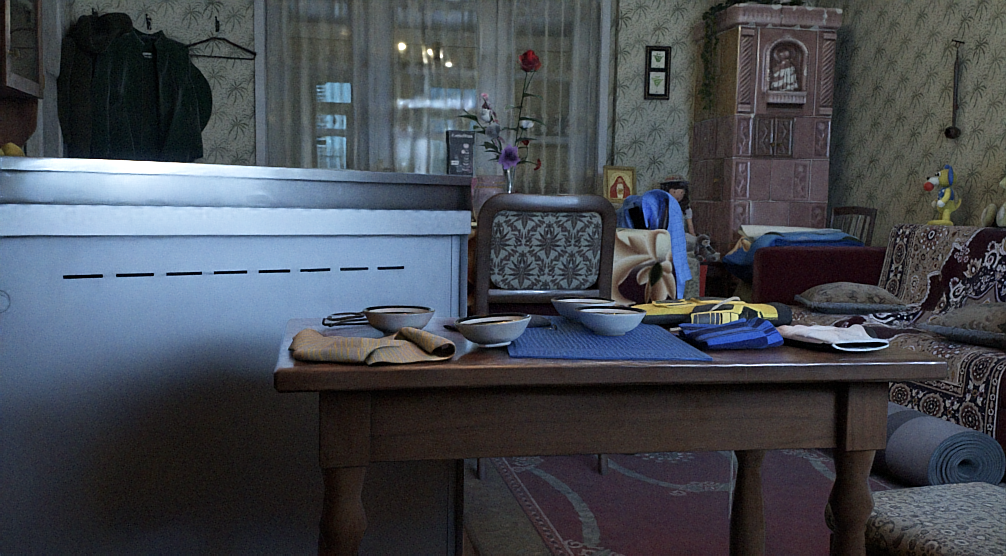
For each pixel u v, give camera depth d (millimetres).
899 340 3574
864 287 4243
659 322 1461
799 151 5540
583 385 1119
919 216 5151
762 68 5451
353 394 1113
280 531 1764
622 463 3192
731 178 5484
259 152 5674
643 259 3158
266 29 5809
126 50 5367
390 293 1859
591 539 2467
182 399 1637
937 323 3380
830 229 5007
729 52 5523
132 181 1560
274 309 1721
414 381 1074
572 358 1141
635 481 2989
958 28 4835
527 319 1204
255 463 1724
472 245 3033
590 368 1114
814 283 4680
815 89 5527
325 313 1780
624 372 1122
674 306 1467
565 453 1190
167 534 1642
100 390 1558
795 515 2701
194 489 1663
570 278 3013
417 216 1846
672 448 1217
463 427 1161
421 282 1899
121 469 1588
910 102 5230
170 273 2344
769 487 2963
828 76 5523
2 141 3802
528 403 1175
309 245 1751
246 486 1718
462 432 1162
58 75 5137
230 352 1680
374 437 1141
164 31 5532
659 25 6024
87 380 1545
